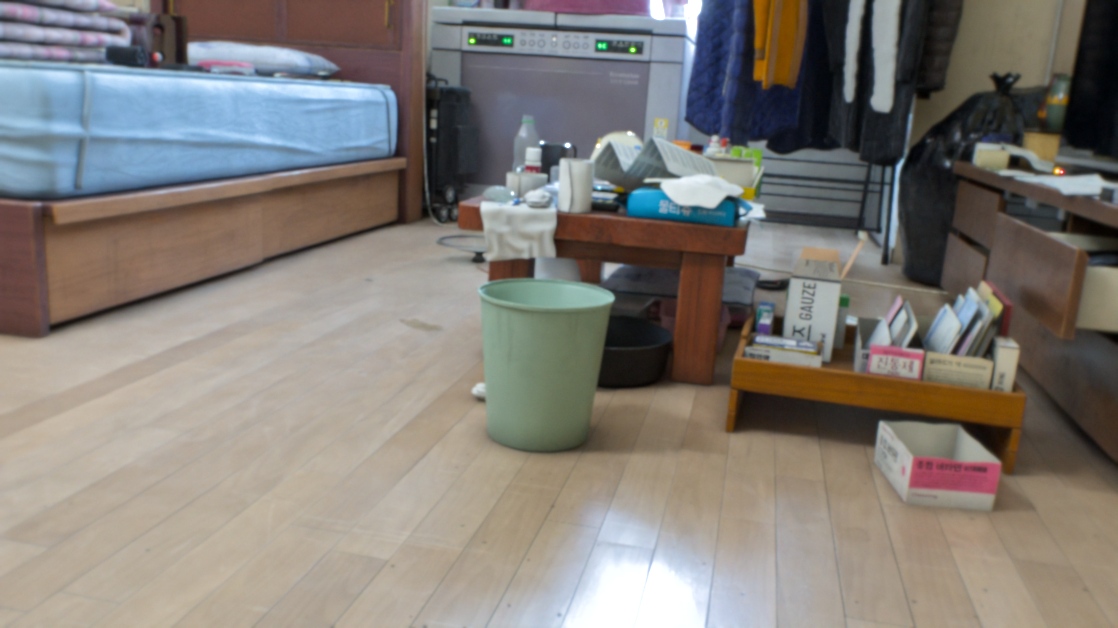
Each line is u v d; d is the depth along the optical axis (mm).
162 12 3826
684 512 1281
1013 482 1468
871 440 1616
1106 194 1593
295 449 1410
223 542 1116
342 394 1673
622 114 4010
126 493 1227
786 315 1736
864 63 3239
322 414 1566
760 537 1222
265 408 1576
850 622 1031
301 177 2881
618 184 2089
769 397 1821
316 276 2667
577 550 1154
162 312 2157
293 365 1823
